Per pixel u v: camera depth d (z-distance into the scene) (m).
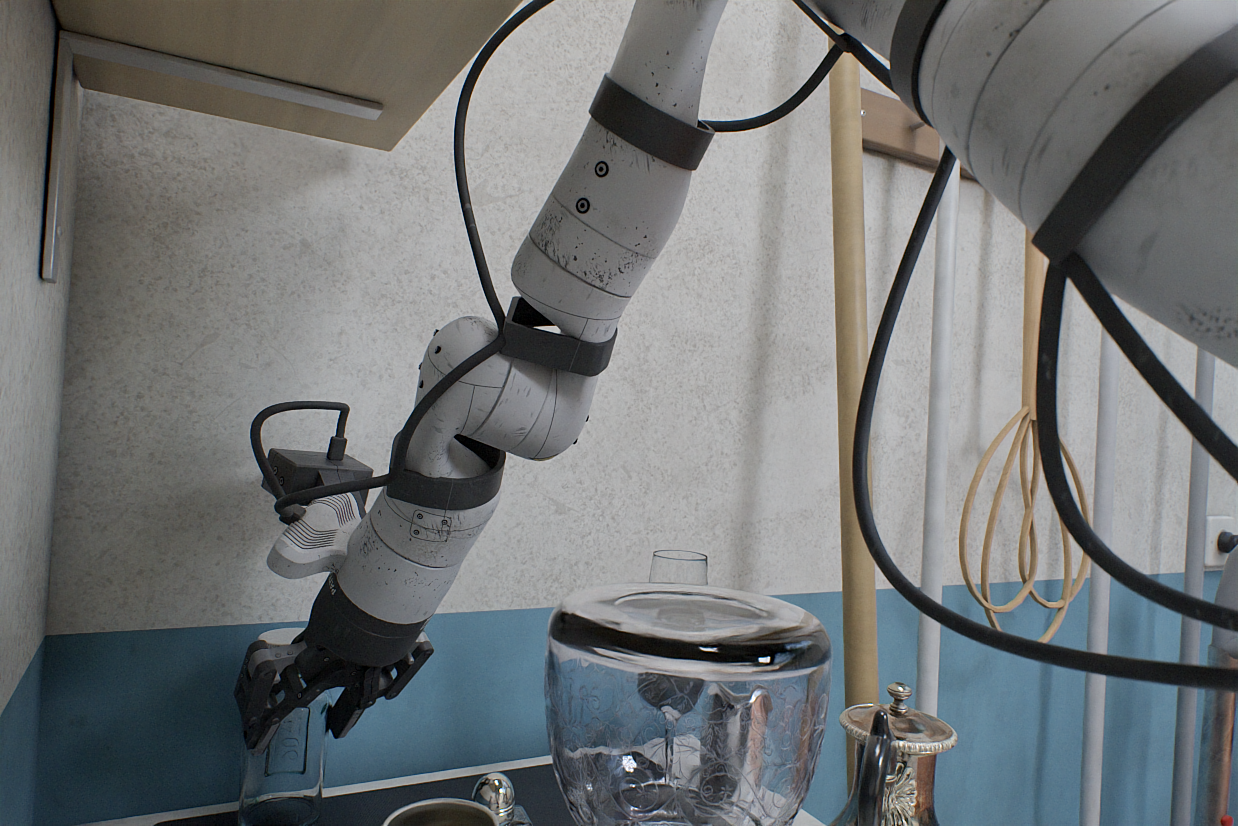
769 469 0.935
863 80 0.987
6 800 0.502
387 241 0.729
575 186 0.435
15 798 0.534
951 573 1.081
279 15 0.453
